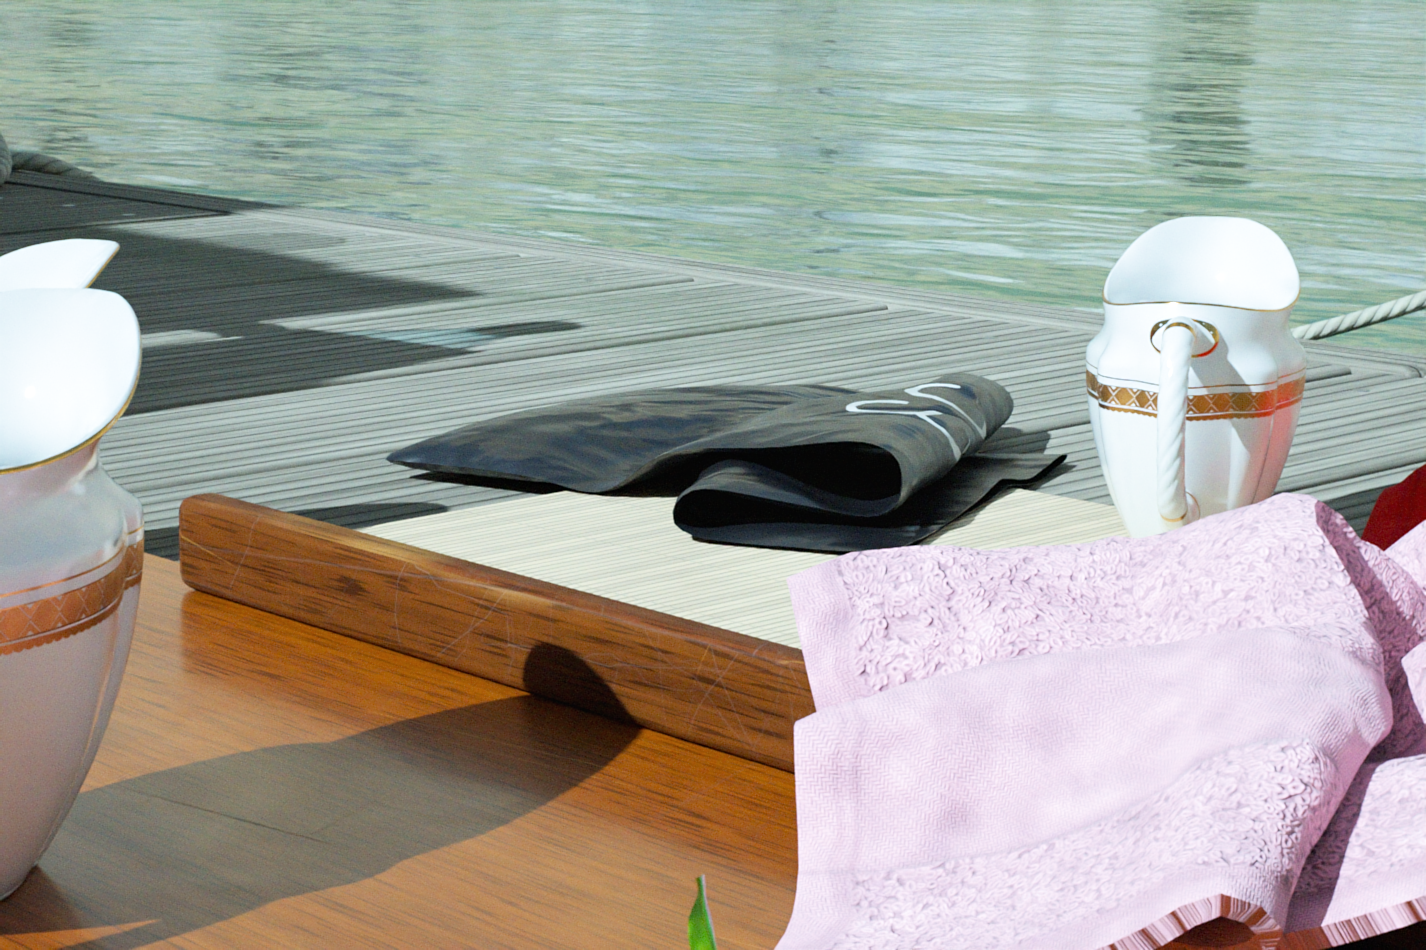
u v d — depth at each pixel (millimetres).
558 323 1402
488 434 1041
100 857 538
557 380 1253
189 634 693
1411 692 530
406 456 1040
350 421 1157
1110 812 492
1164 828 476
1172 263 959
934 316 1439
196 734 614
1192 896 455
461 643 657
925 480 974
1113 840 484
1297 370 906
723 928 506
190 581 731
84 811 564
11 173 2023
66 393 541
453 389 1229
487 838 551
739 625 837
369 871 532
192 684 651
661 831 556
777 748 590
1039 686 511
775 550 928
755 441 974
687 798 576
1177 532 573
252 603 713
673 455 990
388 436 1128
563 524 961
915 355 1325
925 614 558
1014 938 474
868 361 1308
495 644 649
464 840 550
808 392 1120
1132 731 502
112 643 517
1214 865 459
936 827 502
